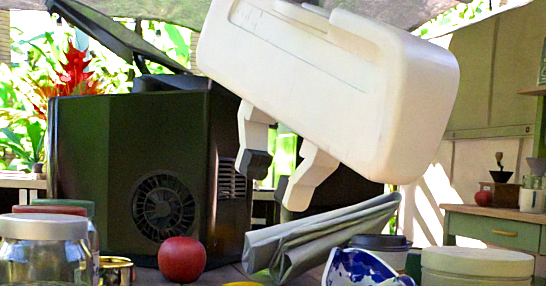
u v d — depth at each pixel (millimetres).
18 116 3587
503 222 2562
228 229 1214
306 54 403
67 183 1154
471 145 3796
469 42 3814
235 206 1238
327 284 664
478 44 3719
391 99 348
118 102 1118
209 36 468
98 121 1129
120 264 890
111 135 1127
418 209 4392
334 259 675
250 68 436
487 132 3604
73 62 3690
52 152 1156
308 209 3735
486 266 667
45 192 3344
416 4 3939
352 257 701
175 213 1120
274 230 1009
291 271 1010
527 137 3291
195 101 1091
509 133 3383
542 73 2907
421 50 352
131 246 1144
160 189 1121
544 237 2328
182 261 1005
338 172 3718
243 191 1332
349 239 1034
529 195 2436
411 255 827
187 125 1099
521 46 3328
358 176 3755
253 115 451
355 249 700
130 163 1126
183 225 1121
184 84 1101
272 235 1007
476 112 3722
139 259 1148
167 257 1007
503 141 3475
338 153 382
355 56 375
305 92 400
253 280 1092
